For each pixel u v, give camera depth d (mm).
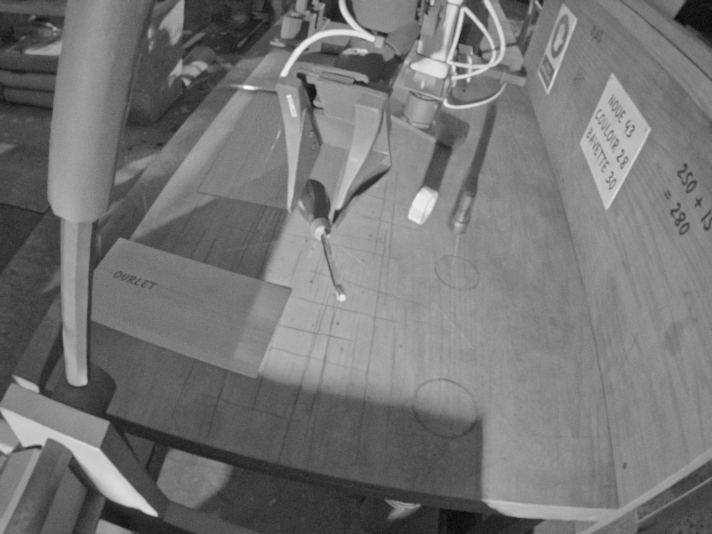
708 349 413
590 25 864
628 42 693
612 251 667
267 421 498
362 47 417
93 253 217
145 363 514
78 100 142
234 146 821
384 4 373
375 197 790
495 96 1159
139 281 589
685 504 709
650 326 531
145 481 342
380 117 378
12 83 2176
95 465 298
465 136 967
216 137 833
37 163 1965
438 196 824
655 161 583
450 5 692
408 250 718
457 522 1224
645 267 570
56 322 520
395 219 761
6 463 326
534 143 1035
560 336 654
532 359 618
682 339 461
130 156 2103
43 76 2157
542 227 821
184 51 2932
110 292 568
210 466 1051
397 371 571
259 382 529
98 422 285
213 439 472
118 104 153
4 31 2146
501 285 703
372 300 640
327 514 1026
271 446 480
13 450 341
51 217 1756
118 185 1955
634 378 538
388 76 425
